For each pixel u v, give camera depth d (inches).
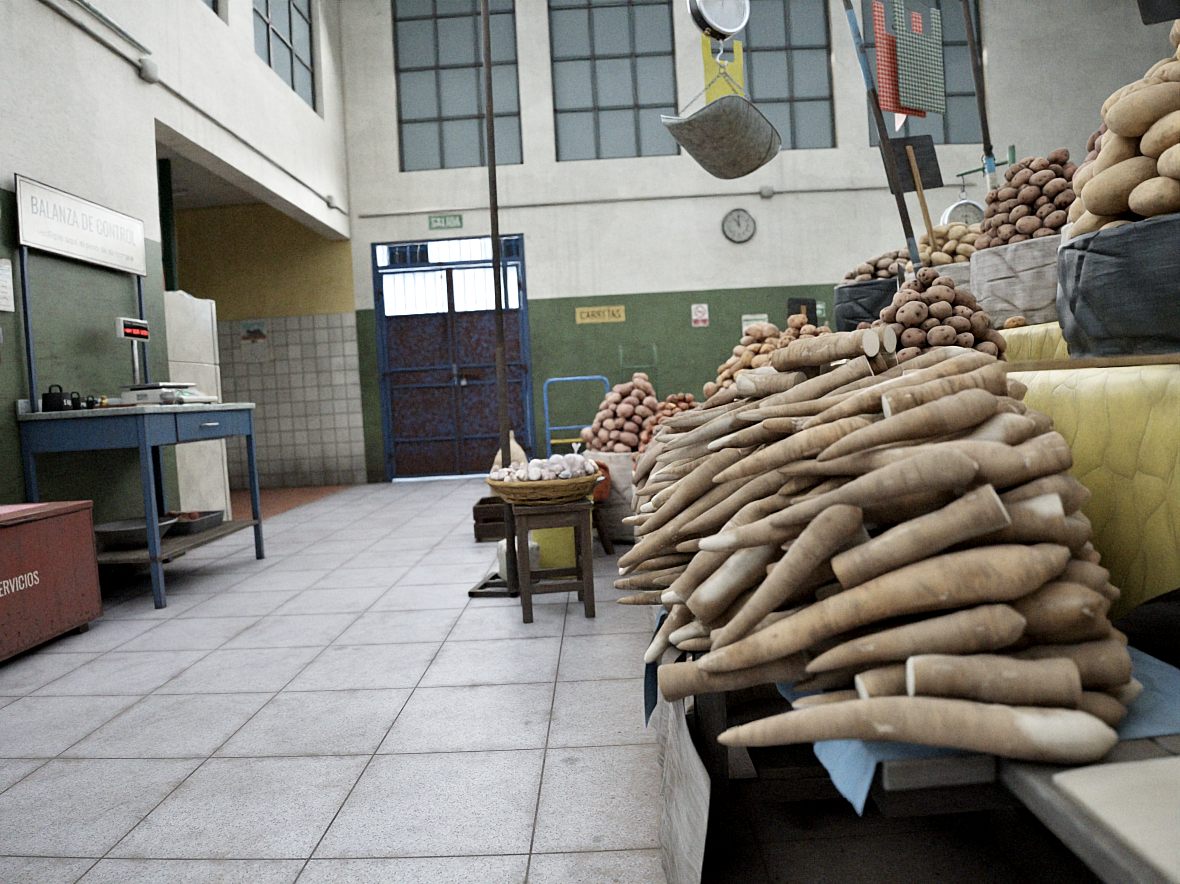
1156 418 35.52
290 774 63.20
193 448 176.35
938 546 29.44
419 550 160.33
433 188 297.89
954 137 297.78
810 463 37.56
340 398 303.59
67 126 133.18
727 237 296.45
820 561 32.27
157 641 102.81
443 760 64.85
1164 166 40.84
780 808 54.36
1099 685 27.39
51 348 127.80
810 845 49.54
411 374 303.94
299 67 259.84
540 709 74.84
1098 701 26.79
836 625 30.59
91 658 96.11
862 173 295.47
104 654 97.66
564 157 300.27
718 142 106.24
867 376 44.03
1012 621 26.93
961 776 26.34
